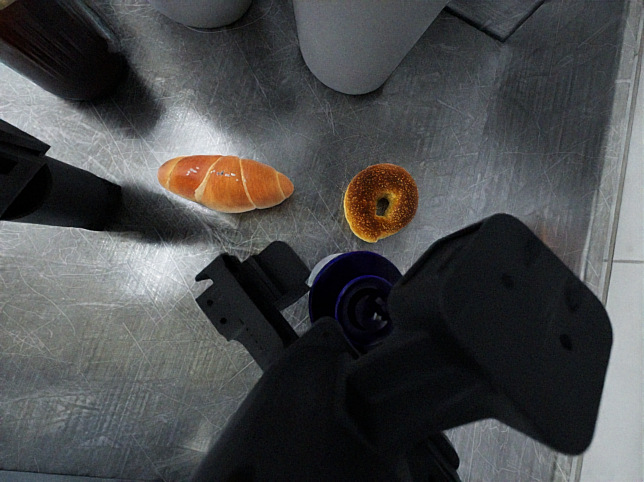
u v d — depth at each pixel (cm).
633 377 13.5
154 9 22.4
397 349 5.5
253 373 22.8
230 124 23.4
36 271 19.5
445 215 28.3
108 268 20.6
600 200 16.1
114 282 20.6
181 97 22.5
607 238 16.4
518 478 15.7
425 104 28.4
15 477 18.2
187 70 22.7
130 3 21.9
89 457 19.7
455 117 29.2
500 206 23.9
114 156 21.1
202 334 22.0
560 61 21.9
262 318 9.1
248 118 23.8
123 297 20.7
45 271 19.6
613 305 15.2
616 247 15.8
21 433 18.8
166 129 22.1
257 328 9.1
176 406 21.2
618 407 13.7
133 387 20.6
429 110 28.4
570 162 18.4
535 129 22.4
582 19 20.9
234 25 23.9
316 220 24.8
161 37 22.4
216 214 22.7
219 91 23.3
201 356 21.9
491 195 25.5
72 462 19.4
